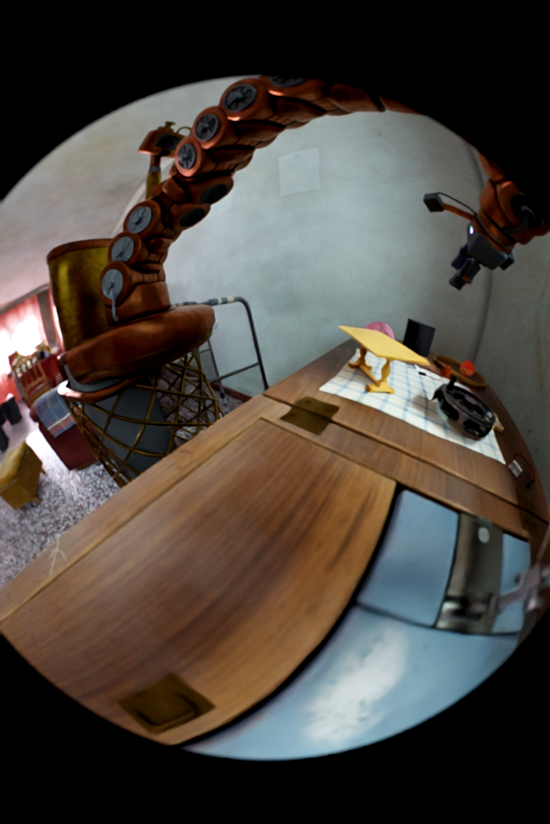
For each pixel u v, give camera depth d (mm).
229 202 726
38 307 2086
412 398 227
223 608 68
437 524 87
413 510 100
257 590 78
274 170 469
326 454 157
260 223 746
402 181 238
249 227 793
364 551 90
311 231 648
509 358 233
